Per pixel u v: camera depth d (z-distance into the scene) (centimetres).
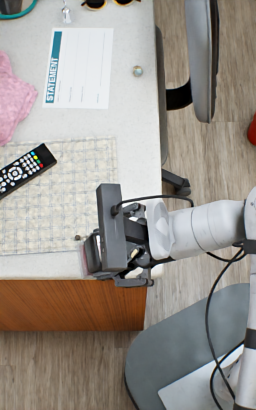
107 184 83.0
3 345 178.3
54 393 173.0
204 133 204.0
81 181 117.2
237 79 212.0
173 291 184.2
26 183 116.9
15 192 116.5
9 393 172.9
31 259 111.9
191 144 202.5
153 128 121.8
